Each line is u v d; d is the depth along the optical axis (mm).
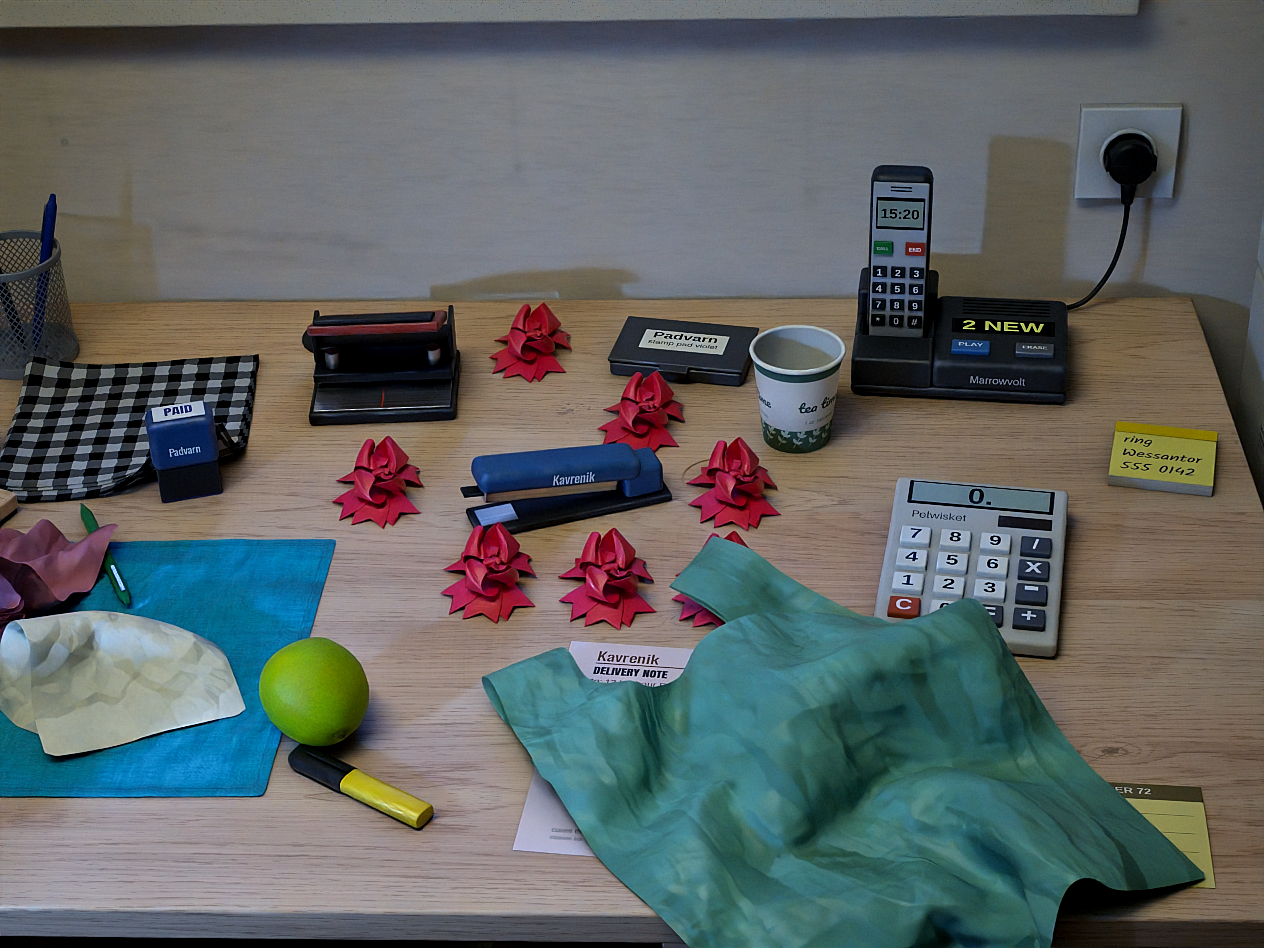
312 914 1335
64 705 1471
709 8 1789
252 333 1920
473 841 1379
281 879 1356
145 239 1958
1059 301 1852
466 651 1539
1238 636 1528
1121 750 1433
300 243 1954
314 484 1720
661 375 1832
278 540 1657
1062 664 1508
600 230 1934
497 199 1922
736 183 1904
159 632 1508
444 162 1906
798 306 1932
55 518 1691
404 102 1877
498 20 1803
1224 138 1863
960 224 1916
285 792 1423
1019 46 1827
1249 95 1841
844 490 1691
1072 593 1574
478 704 1491
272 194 1929
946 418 1773
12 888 1357
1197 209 1899
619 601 1569
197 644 1515
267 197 1931
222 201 1935
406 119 1886
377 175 1915
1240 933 1310
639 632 1551
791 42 1834
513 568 1574
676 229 1931
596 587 1559
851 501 1679
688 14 1793
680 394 1815
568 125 1882
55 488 1720
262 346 1901
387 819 1398
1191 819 1374
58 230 1957
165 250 1963
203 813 1408
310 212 1937
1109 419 1764
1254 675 1492
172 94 1883
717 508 1664
